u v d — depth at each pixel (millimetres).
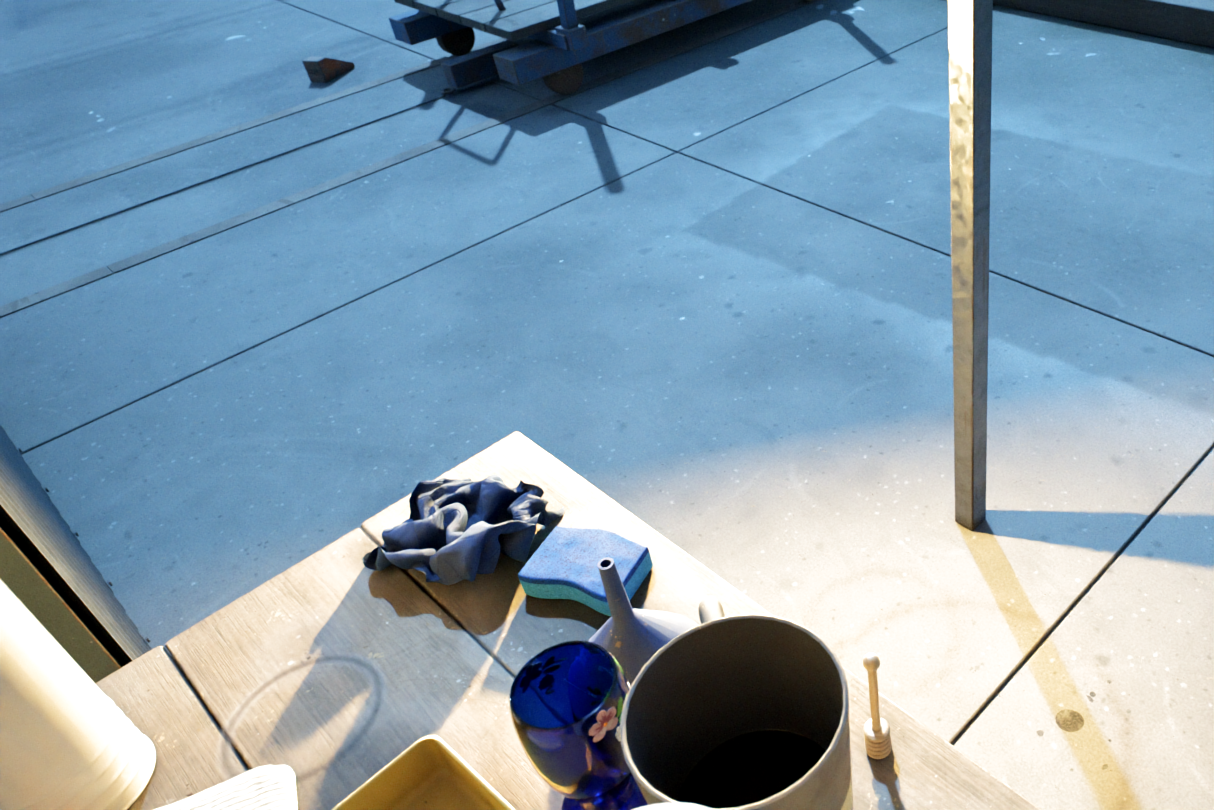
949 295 2838
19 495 1543
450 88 4327
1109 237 3046
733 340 2720
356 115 4205
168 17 5543
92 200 3676
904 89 4090
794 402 2488
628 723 566
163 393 2673
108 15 5643
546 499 990
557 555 890
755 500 2217
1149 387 2456
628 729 564
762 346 2689
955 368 1870
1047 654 1848
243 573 2128
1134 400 2420
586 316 2858
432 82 4472
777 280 2956
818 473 2276
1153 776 1645
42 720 678
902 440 2351
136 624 2031
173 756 782
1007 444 2318
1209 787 1624
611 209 3382
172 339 2885
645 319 2828
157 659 859
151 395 2669
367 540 959
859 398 2486
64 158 4011
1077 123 3727
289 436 2494
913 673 1832
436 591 901
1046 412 2402
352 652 852
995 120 3791
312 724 797
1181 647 1844
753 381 2567
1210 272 2857
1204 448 2270
